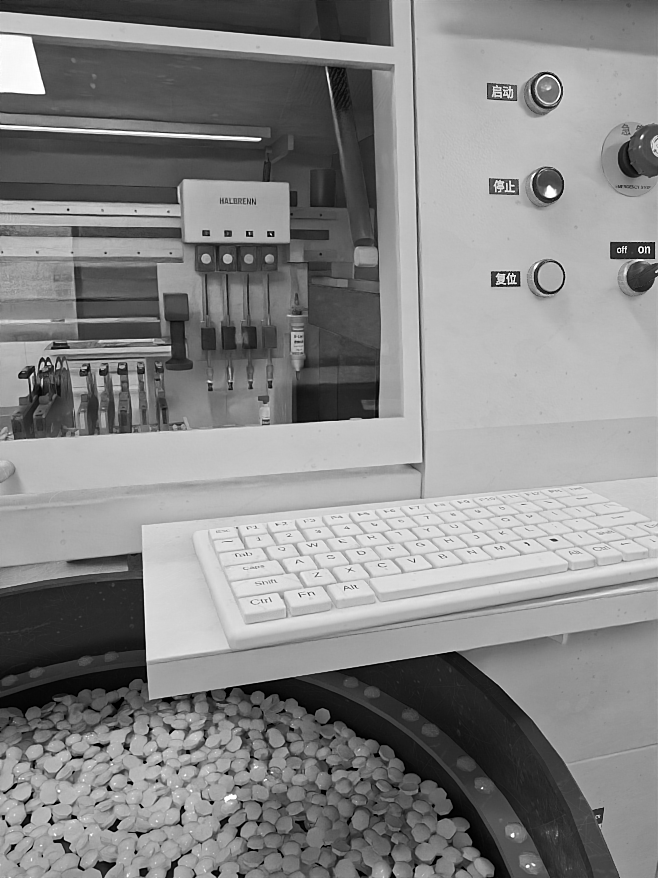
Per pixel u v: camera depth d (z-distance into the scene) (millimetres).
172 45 458
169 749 520
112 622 589
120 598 585
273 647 339
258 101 1164
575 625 389
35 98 1148
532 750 380
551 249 545
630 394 575
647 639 648
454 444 538
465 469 547
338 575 367
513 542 410
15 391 3955
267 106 1202
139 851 433
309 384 1841
